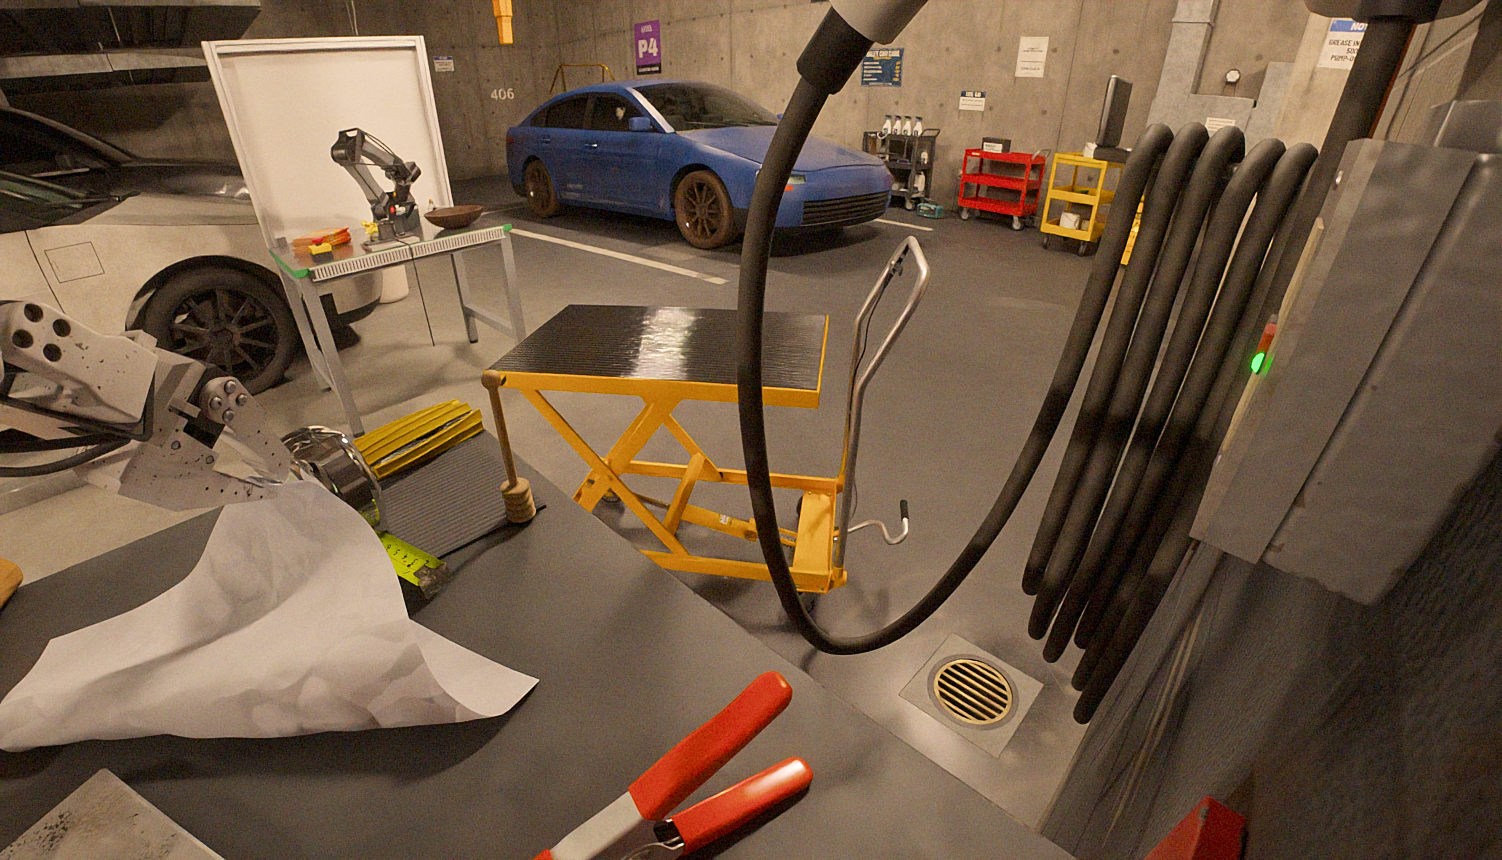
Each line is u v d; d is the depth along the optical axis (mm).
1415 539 128
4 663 280
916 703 1255
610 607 339
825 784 248
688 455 2129
